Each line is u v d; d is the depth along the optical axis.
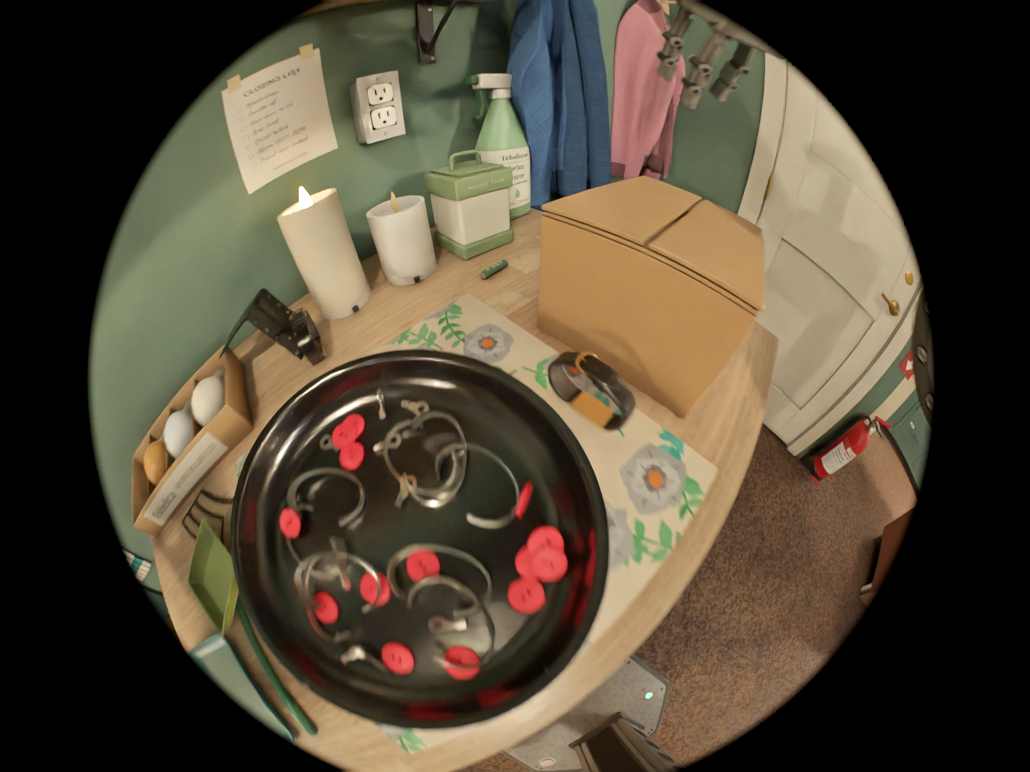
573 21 0.208
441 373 0.235
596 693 0.414
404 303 0.331
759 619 0.577
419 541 0.174
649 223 0.179
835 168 0.278
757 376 0.253
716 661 0.519
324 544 0.166
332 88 0.185
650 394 0.240
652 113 0.505
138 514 0.095
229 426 0.199
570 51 0.250
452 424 0.230
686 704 0.417
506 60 0.295
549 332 0.287
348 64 0.167
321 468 0.195
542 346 0.280
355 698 0.079
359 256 0.407
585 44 0.241
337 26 0.096
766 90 0.280
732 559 0.788
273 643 0.085
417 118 0.307
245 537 0.136
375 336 0.298
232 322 0.288
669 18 0.264
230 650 0.075
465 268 0.371
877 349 0.434
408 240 0.309
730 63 0.091
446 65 0.254
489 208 0.348
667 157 0.620
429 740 0.075
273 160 0.205
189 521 0.146
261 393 0.255
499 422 0.227
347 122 0.242
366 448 0.217
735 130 0.518
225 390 0.199
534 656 0.119
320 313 0.333
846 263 0.449
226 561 0.130
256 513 0.159
